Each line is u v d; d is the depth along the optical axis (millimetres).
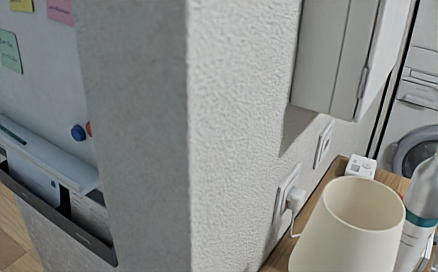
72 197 740
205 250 429
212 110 336
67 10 474
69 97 569
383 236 395
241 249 548
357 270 415
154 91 317
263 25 368
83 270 949
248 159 451
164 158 351
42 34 538
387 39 470
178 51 281
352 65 436
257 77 396
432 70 1501
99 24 320
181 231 391
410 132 1685
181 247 406
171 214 387
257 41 368
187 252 404
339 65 446
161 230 414
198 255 416
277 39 409
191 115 308
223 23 304
